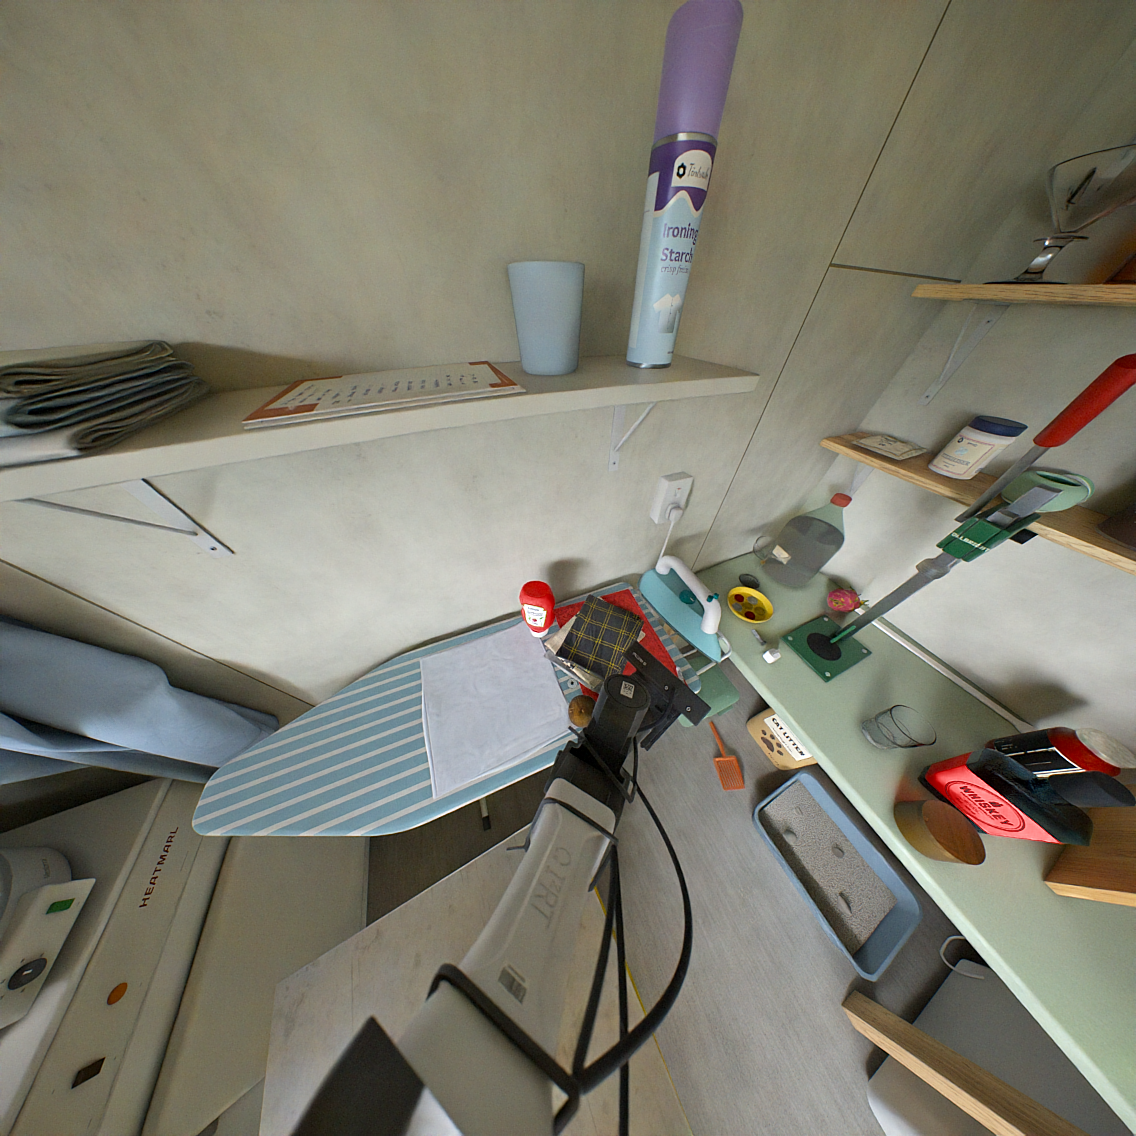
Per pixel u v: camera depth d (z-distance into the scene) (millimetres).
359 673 652
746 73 252
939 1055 559
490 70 204
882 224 401
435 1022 96
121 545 313
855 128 310
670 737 1265
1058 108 375
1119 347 420
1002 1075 550
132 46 151
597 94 230
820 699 660
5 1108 281
